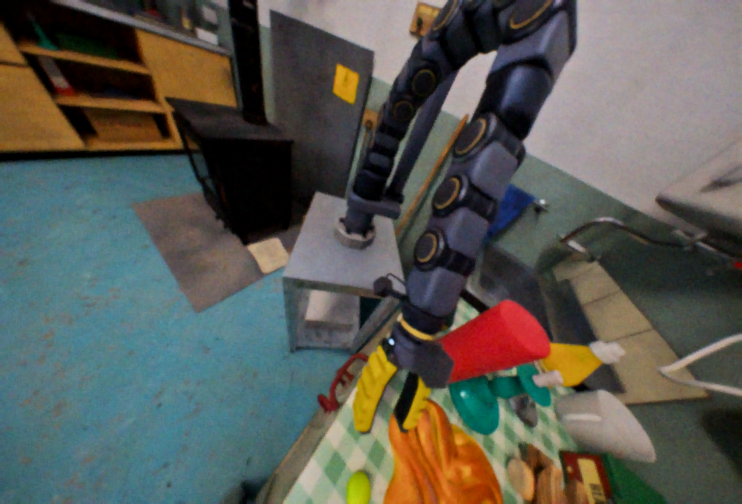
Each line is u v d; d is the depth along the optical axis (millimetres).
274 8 1106
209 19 1471
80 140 1188
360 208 508
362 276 529
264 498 380
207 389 727
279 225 1513
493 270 772
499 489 190
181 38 1261
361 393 162
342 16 892
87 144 1260
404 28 765
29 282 739
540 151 674
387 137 387
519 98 135
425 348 143
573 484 198
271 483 479
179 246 1088
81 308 748
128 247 982
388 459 206
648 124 511
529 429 286
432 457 191
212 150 790
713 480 223
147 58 1209
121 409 614
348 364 344
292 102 1310
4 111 934
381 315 648
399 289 545
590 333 467
